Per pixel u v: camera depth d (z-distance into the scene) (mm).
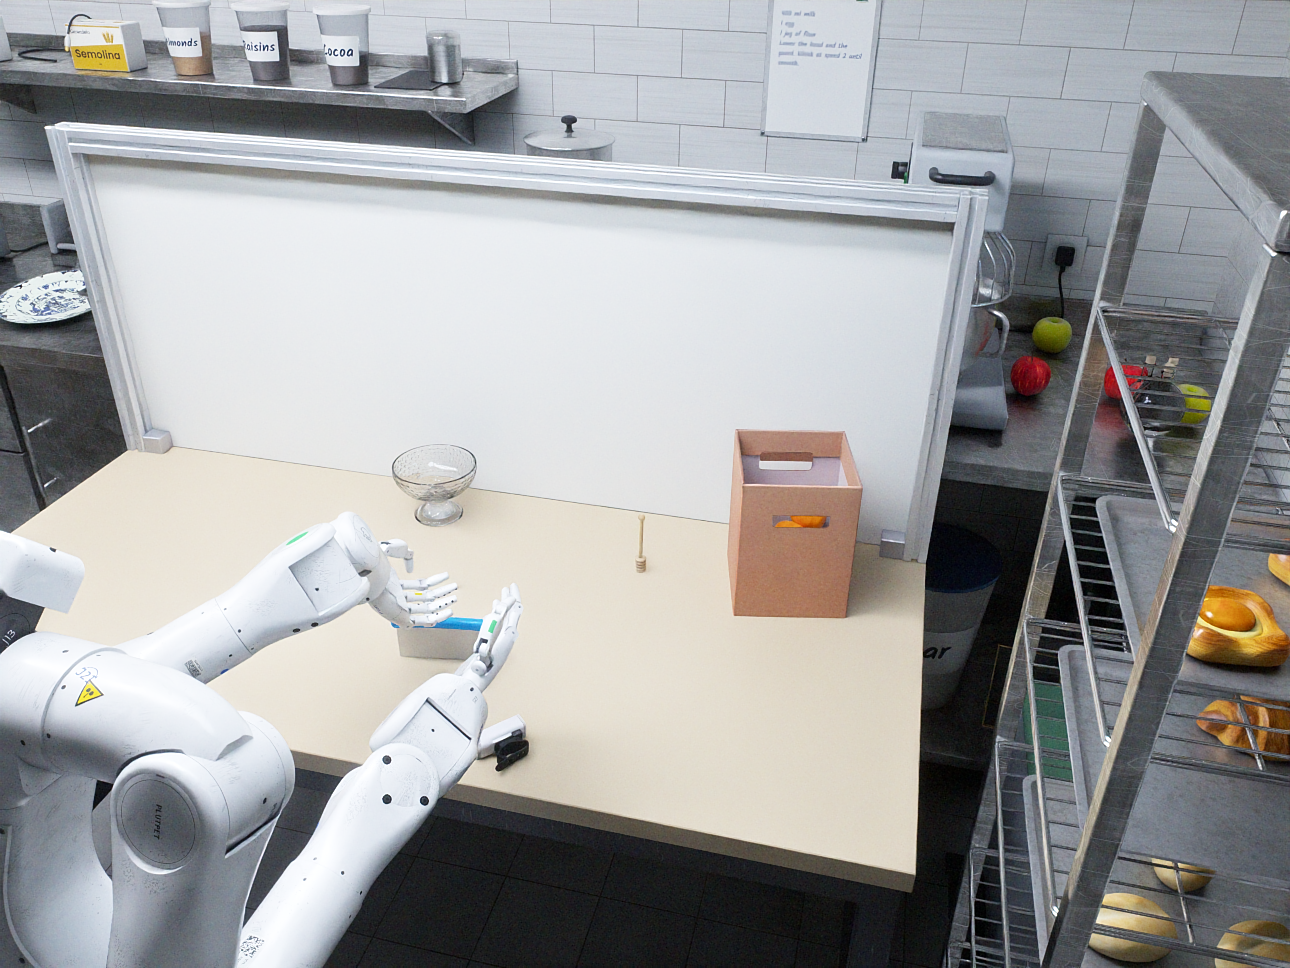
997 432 1993
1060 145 2252
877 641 1655
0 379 2379
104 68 2402
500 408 1944
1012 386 2172
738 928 2101
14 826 857
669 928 2099
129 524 1918
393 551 1450
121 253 1979
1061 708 1949
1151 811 1032
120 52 2376
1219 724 1110
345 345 1959
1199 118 817
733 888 2183
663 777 1403
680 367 1818
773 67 2309
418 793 1074
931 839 2300
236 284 1952
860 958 1382
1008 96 2231
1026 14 2151
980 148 1798
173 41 2324
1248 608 932
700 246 1707
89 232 1926
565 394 1897
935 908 2147
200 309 1997
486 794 1388
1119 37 2132
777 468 1867
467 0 2400
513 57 2437
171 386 2102
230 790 786
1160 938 912
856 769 1420
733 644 1644
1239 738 1093
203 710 805
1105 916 1117
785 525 1748
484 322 1866
